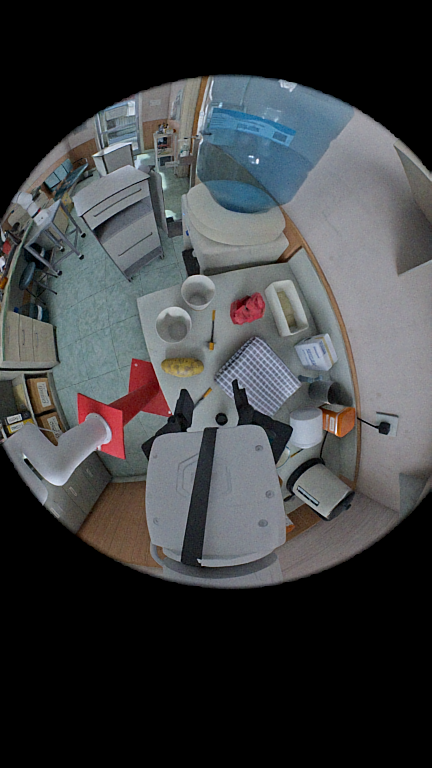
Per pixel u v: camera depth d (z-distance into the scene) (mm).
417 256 110
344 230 254
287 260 494
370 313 273
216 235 322
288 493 331
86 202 345
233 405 355
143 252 990
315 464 344
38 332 589
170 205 1414
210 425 333
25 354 395
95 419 319
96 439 260
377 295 240
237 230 310
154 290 1220
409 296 158
